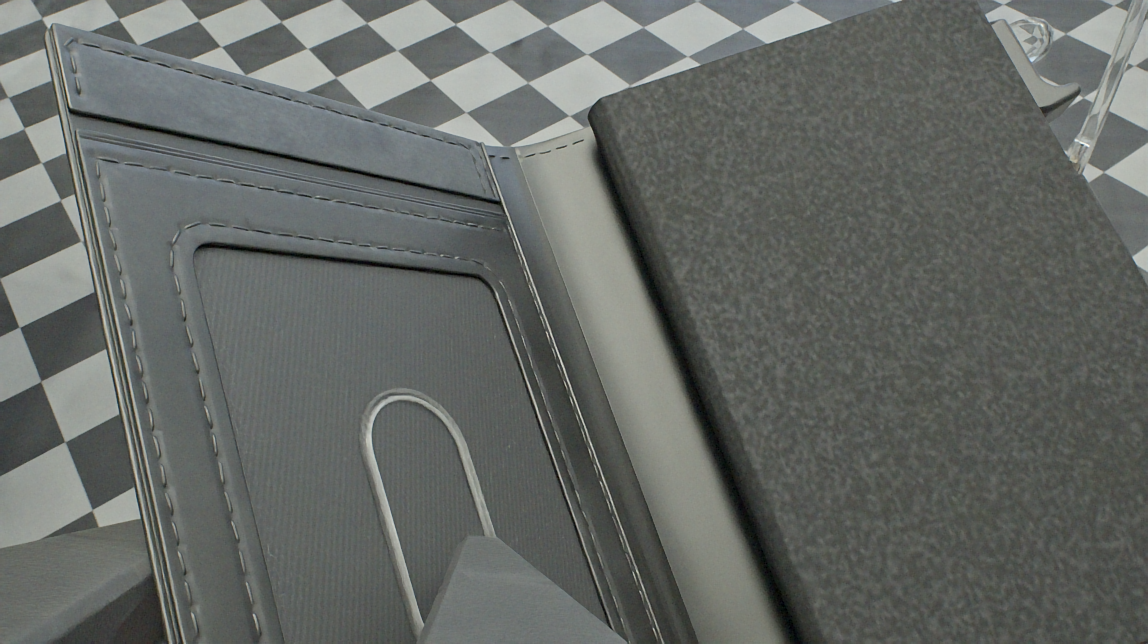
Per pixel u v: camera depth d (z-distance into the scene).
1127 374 0.127
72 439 0.312
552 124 0.399
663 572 0.128
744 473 0.126
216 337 0.093
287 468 0.092
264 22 0.475
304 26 0.469
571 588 0.114
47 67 0.467
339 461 0.097
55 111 0.440
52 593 0.070
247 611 0.081
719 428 0.129
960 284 0.132
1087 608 0.118
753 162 0.138
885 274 0.132
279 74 0.443
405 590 0.096
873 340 0.129
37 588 0.070
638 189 0.138
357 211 0.116
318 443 0.096
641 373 0.139
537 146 0.151
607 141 0.142
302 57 0.451
